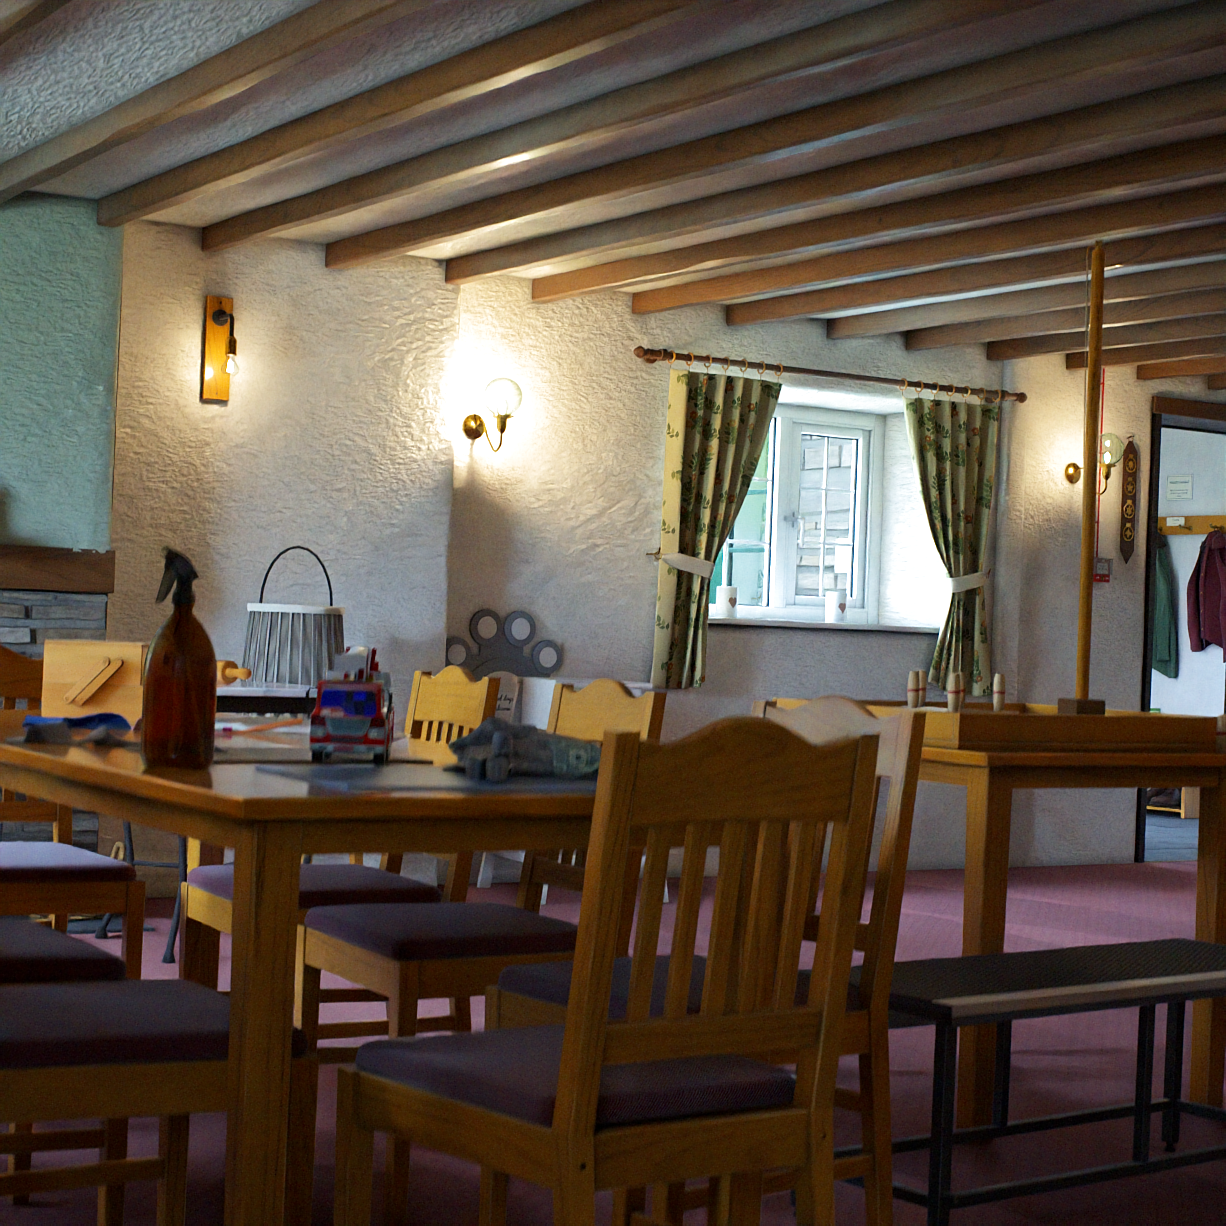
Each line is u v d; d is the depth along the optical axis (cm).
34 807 471.8
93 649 407.9
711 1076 253.3
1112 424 987.4
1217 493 1306.8
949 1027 344.0
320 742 303.0
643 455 858.2
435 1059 257.1
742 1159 248.7
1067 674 975.5
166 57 516.2
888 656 922.8
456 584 816.3
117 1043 262.9
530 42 476.8
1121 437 990.4
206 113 573.8
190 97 524.4
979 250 689.4
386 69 521.7
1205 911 462.5
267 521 760.6
